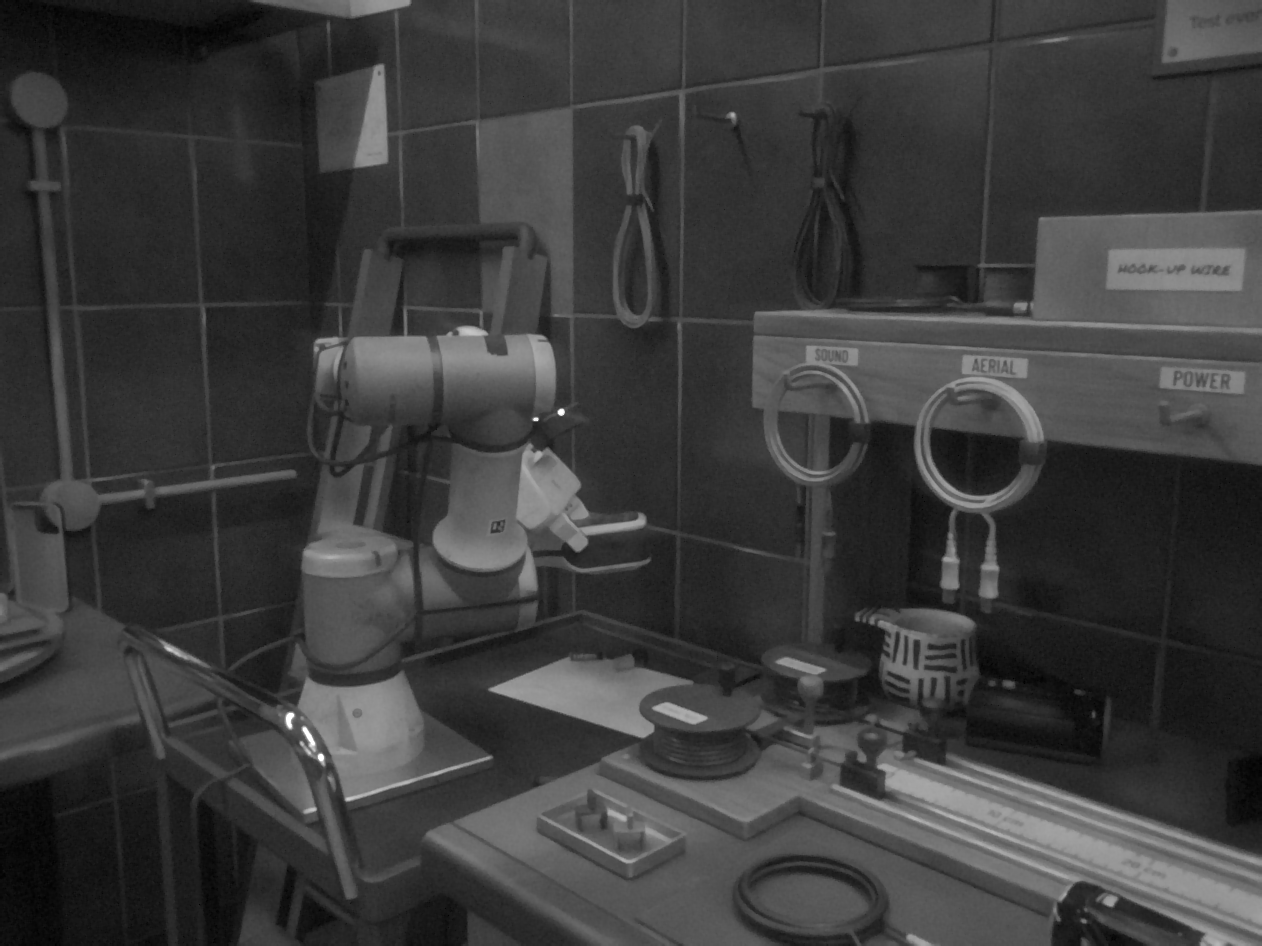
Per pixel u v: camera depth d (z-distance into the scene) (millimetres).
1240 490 969
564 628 1543
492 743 1168
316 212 1982
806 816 872
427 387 941
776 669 1019
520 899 764
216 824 2037
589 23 1453
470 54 1630
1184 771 953
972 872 772
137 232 1809
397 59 1760
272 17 1754
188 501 1924
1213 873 760
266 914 1826
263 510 2023
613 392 1505
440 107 1695
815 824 859
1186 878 753
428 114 1718
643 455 1479
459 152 1676
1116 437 788
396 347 942
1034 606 1116
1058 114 1040
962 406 869
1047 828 820
